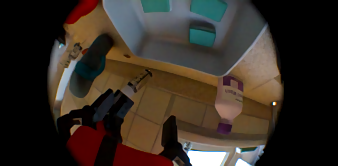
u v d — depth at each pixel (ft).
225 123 0.387
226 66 0.270
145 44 0.435
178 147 0.237
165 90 0.794
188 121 0.674
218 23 0.214
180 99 0.759
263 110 0.479
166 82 0.810
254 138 0.423
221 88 0.475
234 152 0.781
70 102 1.021
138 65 0.940
